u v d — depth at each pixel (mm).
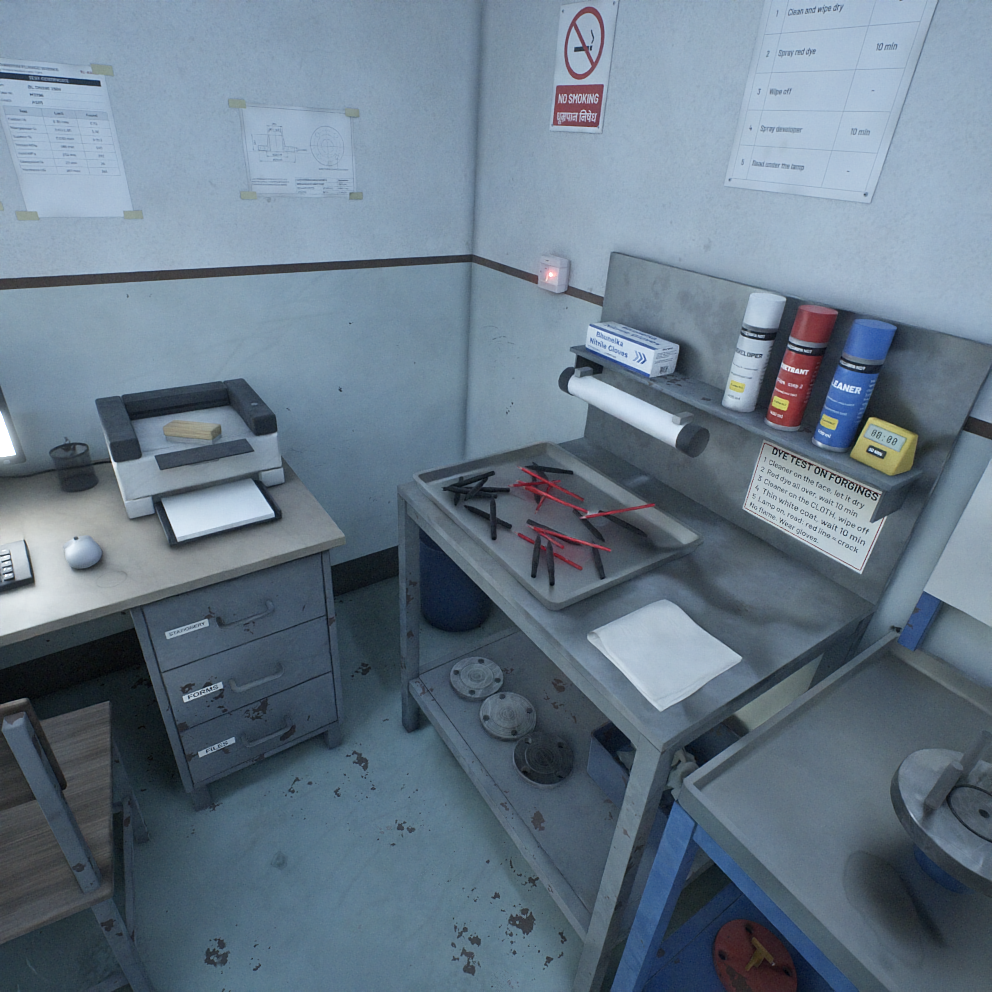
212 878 1472
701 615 1119
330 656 1613
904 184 995
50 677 1883
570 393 1476
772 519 1315
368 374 2029
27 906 989
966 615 1071
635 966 1084
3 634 1102
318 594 1498
